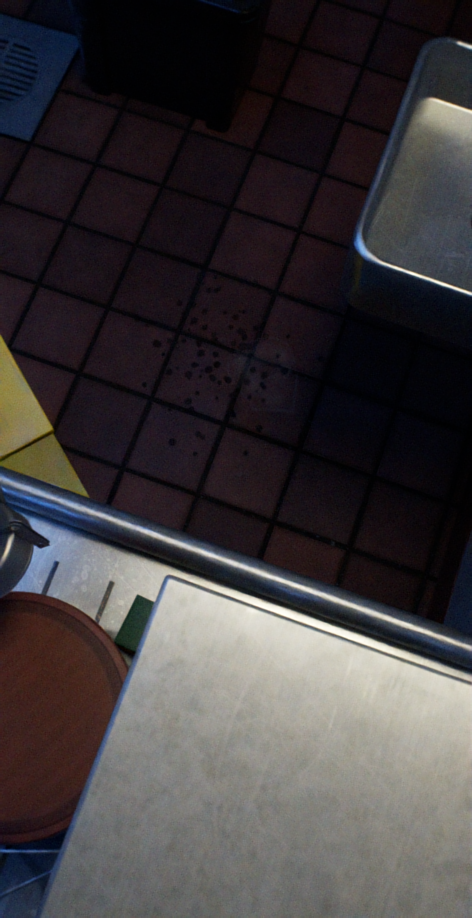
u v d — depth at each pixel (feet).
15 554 2.832
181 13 6.834
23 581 3.964
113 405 7.232
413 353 7.463
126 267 7.552
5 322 7.376
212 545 3.938
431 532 7.079
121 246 7.593
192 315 7.458
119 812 1.190
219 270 7.575
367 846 1.192
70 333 7.374
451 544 7.017
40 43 8.095
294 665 1.250
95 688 3.190
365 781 1.214
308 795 1.206
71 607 3.259
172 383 7.302
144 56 7.415
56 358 7.314
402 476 7.184
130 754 1.210
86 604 3.951
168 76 7.548
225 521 7.032
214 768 1.210
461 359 7.461
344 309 7.530
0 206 7.651
